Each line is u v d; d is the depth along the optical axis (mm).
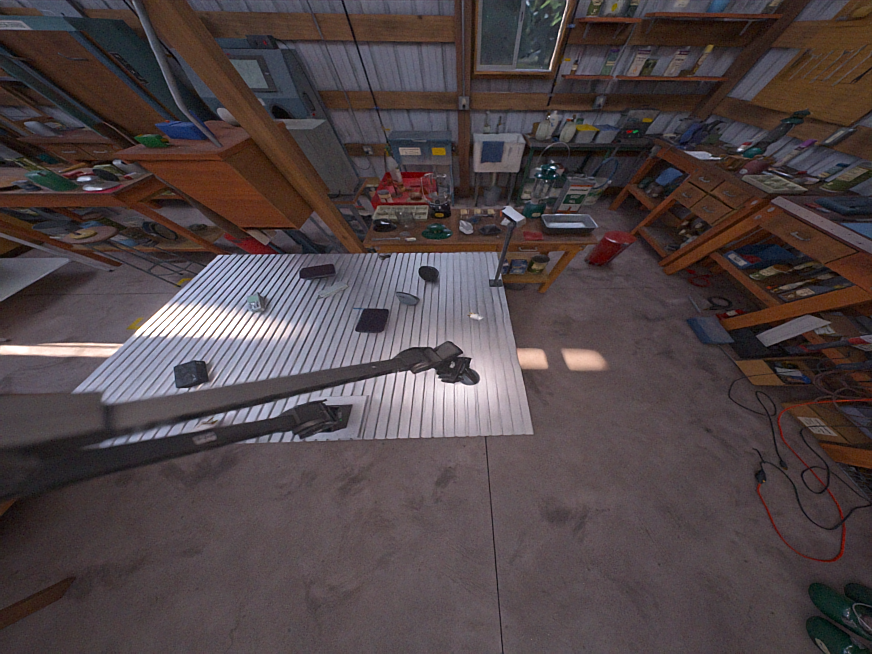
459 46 1752
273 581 926
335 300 842
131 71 1630
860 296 1113
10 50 842
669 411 1367
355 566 954
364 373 315
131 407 155
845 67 1435
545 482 1142
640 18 1614
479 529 1030
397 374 671
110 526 1024
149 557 965
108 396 614
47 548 978
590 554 984
